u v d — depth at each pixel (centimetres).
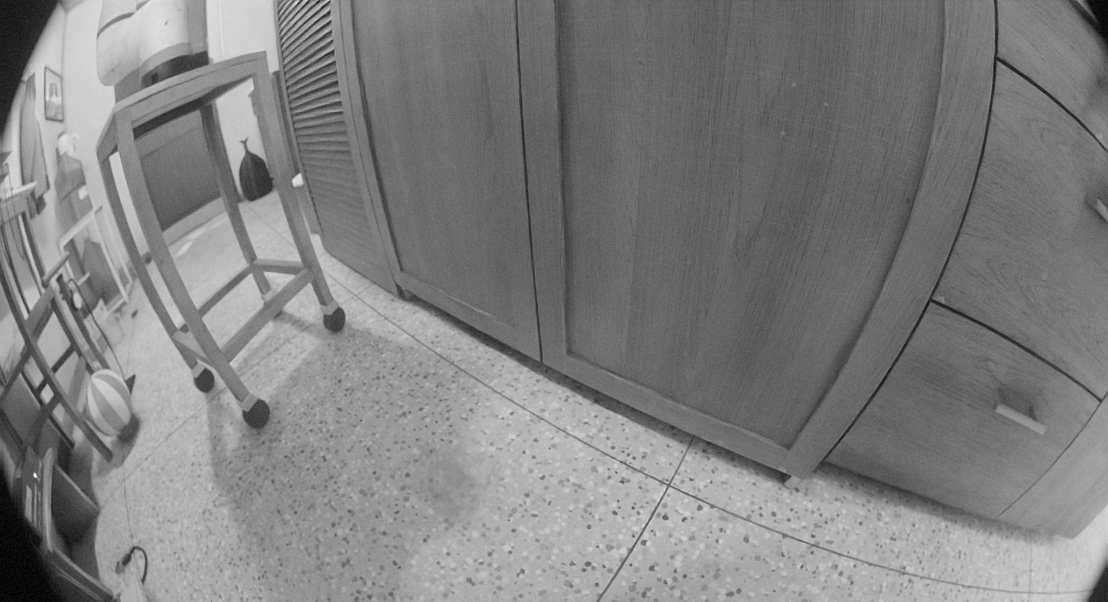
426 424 65.3
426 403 69.5
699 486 54.4
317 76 68.8
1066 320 13.5
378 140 66.6
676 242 42.0
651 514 51.1
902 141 21.6
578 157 43.5
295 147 98.3
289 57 74.6
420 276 83.9
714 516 49.7
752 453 50.4
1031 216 15.3
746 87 28.4
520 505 53.0
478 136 50.8
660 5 28.0
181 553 30.4
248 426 59.7
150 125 36.6
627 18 30.5
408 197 70.1
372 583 39.6
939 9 12.3
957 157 18.0
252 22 154.8
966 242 22.8
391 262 88.6
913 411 34.5
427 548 45.9
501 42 39.0
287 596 33.7
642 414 67.2
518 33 37.6
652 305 48.8
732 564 42.7
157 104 25.7
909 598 28.2
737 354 44.6
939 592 25.8
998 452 25.1
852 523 43.4
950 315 27.0
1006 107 13.2
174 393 62.7
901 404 35.5
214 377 67.6
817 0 19.6
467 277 71.6
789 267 35.0
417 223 72.9
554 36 35.2
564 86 39.1
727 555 44.0
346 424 63.8
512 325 70.7
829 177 28.0
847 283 31.6
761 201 33.5
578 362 63.4
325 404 67.5
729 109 30.5
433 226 69.8
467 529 49.1
